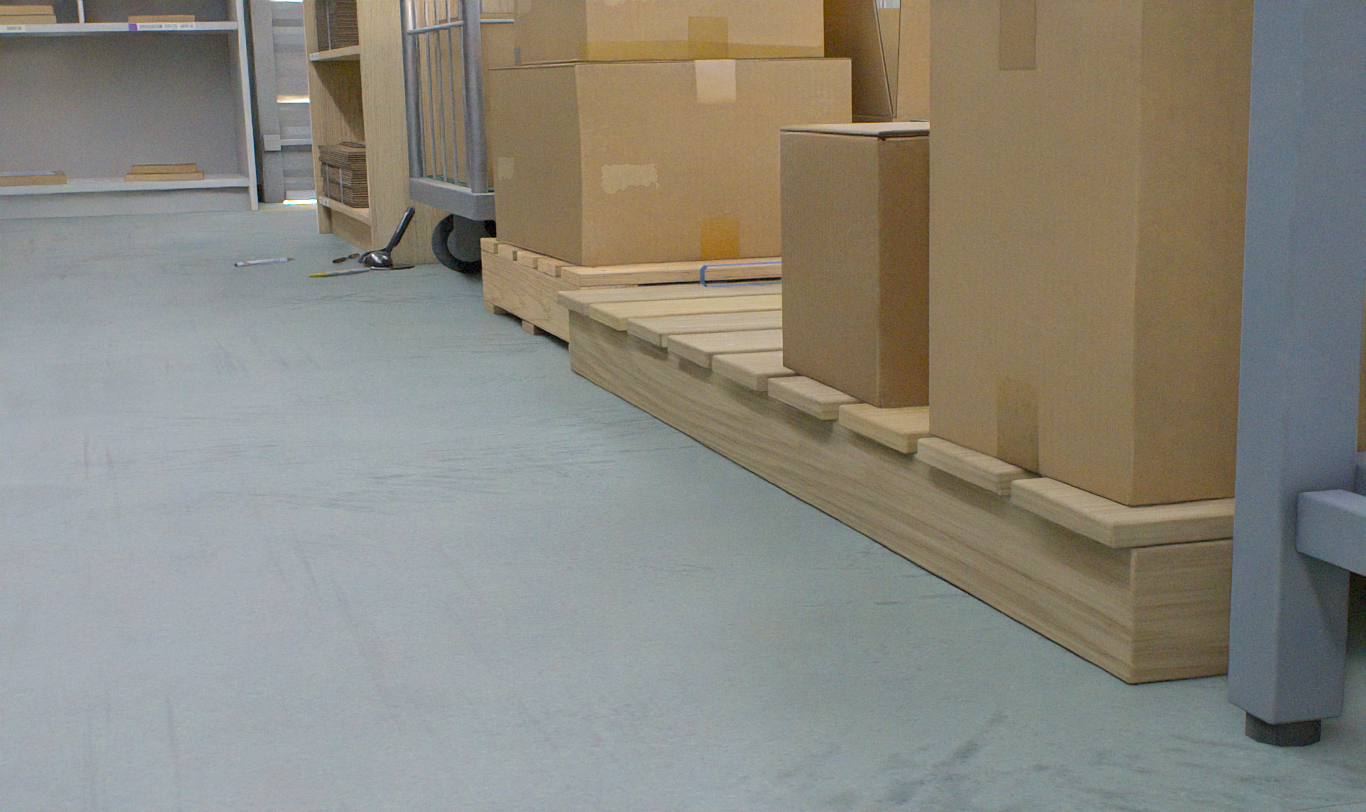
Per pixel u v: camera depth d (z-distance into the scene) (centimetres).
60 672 112.0
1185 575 104.6
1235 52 101.9
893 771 93.1
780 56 242.6
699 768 94.1
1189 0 100.5
